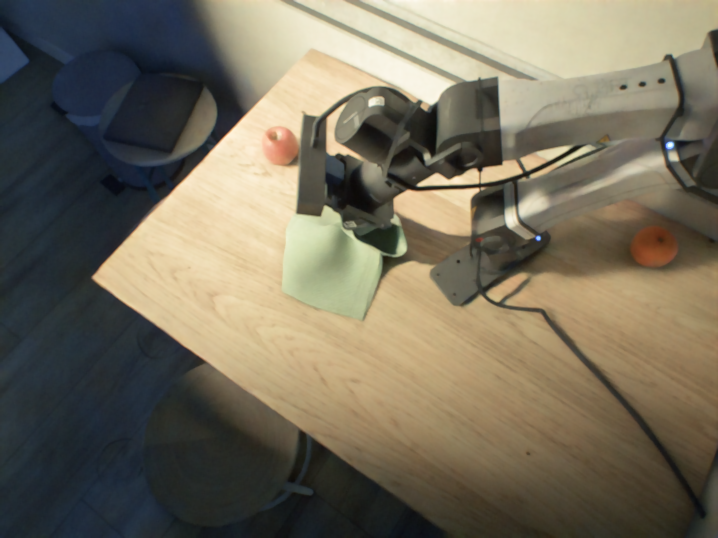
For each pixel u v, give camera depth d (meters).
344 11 0.835
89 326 1.505
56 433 1.375
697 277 0.739
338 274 0.740
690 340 0.699
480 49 0.734
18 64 1.894
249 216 0.800
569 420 0.656
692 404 0.662
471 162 0.482
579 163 0.553
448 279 0.734
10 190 1.722
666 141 0.483
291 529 1.263
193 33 1.209
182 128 1.232
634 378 0.678
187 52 1.305
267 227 0.790
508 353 0.696
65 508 1.295
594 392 0.671
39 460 1.346
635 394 0.669
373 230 0.782
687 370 0.681
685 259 0.751
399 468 0.636
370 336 0.711
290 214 0.800
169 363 1.452
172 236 0.787
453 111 0.470
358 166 0.587
